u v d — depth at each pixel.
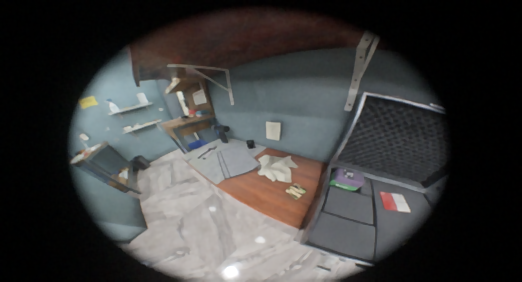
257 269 0.258
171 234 0.429
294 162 0.458
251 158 0.492
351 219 0.142
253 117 0.499
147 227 0.419
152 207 0.627
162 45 0.079
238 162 0.466
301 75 0.246
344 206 0.178
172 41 0.078
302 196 0.288
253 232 0.529
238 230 0.543
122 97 0.662
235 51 0.182
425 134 0.105
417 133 0.123
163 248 0.300
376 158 0.235
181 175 1.113
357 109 0.189
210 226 0.558
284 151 0.548
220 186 0.344
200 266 0.241
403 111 0.129
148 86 0.872
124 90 0.634
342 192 0.218
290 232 0.510
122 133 0.860
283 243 0.432
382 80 0.126
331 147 0.373
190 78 0.388
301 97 0.307
